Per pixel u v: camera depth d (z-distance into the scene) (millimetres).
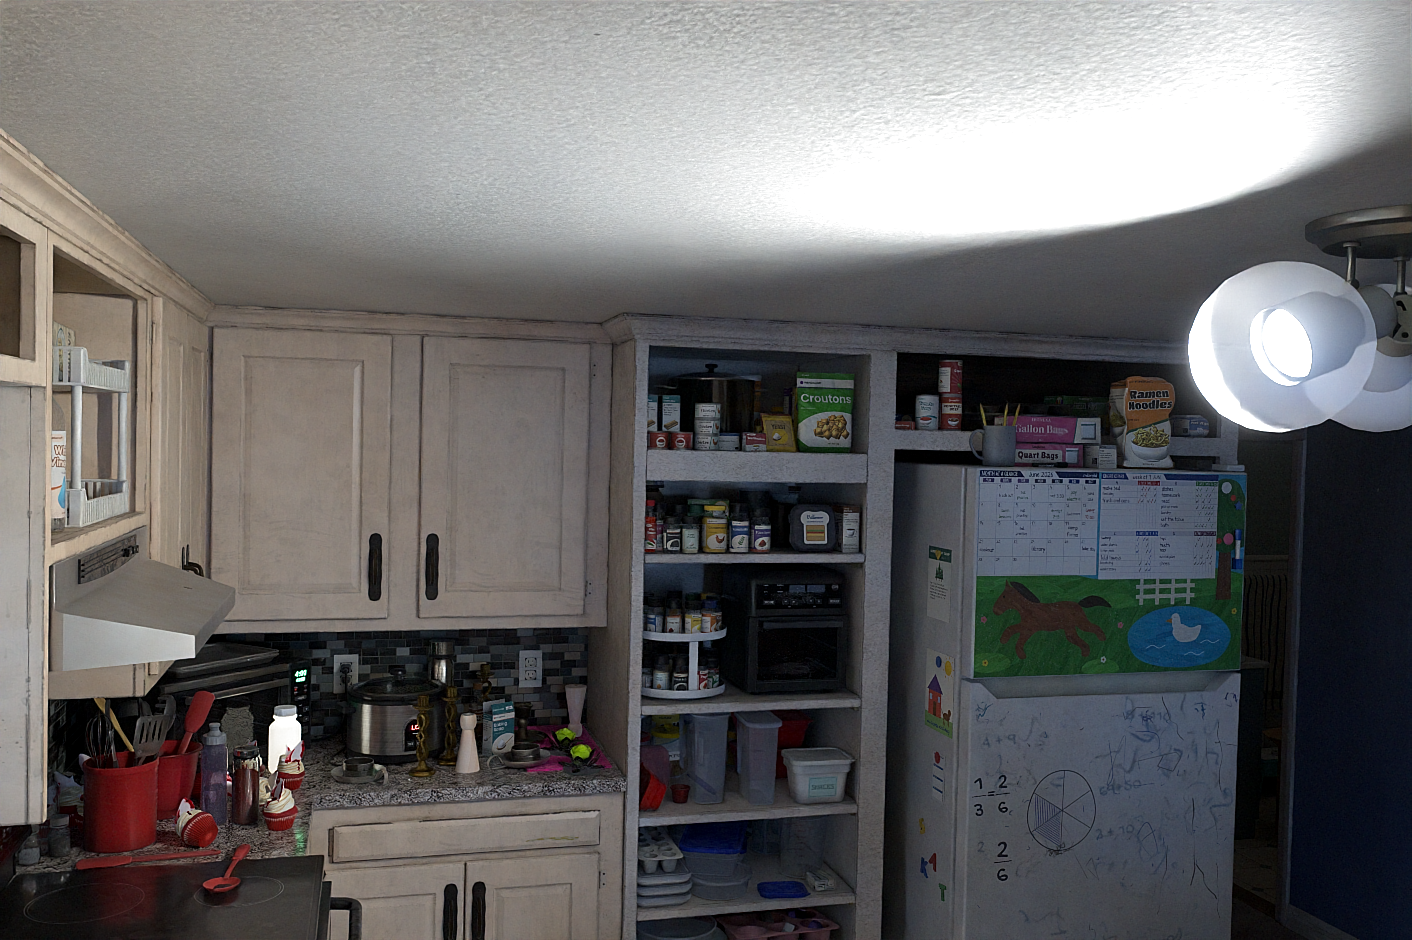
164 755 2937
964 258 2130
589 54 1041
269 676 3281
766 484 3991
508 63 1072
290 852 2629
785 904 3398
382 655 3696
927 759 3469
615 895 3287
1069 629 3300
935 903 3407
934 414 3481
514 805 3206
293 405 3291
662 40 1000
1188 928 3435
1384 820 4247
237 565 3266
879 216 1754
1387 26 928
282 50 1050
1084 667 3317
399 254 2241
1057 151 1344
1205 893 3446
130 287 2285
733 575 3552
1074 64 1037
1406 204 1583
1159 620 3375
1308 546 4609
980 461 4194
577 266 2345
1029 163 1404
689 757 3474
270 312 3255
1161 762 3393
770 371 3981
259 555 3281
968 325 3320
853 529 3457
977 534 3218
